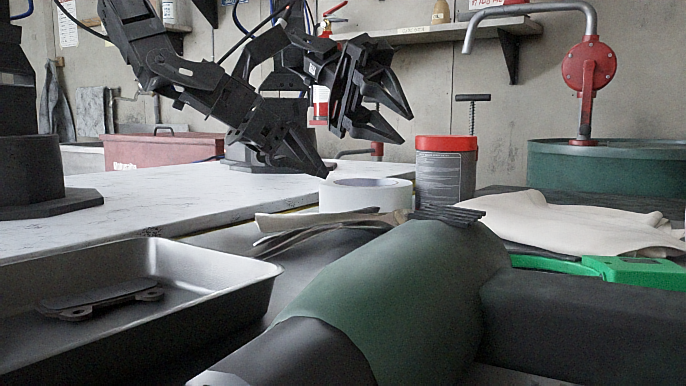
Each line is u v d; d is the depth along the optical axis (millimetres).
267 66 2448
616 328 195
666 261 352
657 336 190
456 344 188
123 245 375
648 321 192
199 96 553
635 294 214
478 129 1933
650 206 961
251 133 517
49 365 202
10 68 588
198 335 264
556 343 204
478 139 1938
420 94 2043
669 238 468
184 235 540
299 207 707
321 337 156
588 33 1258
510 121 1865
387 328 167
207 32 2640
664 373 191
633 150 1148
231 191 729
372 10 2113
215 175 922
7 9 586
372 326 165
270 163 552
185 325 255
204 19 2640
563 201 1013
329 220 460
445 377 185
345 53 656
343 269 192
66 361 207
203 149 1946
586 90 1240
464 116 1956
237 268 335
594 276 341
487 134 1917
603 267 342
